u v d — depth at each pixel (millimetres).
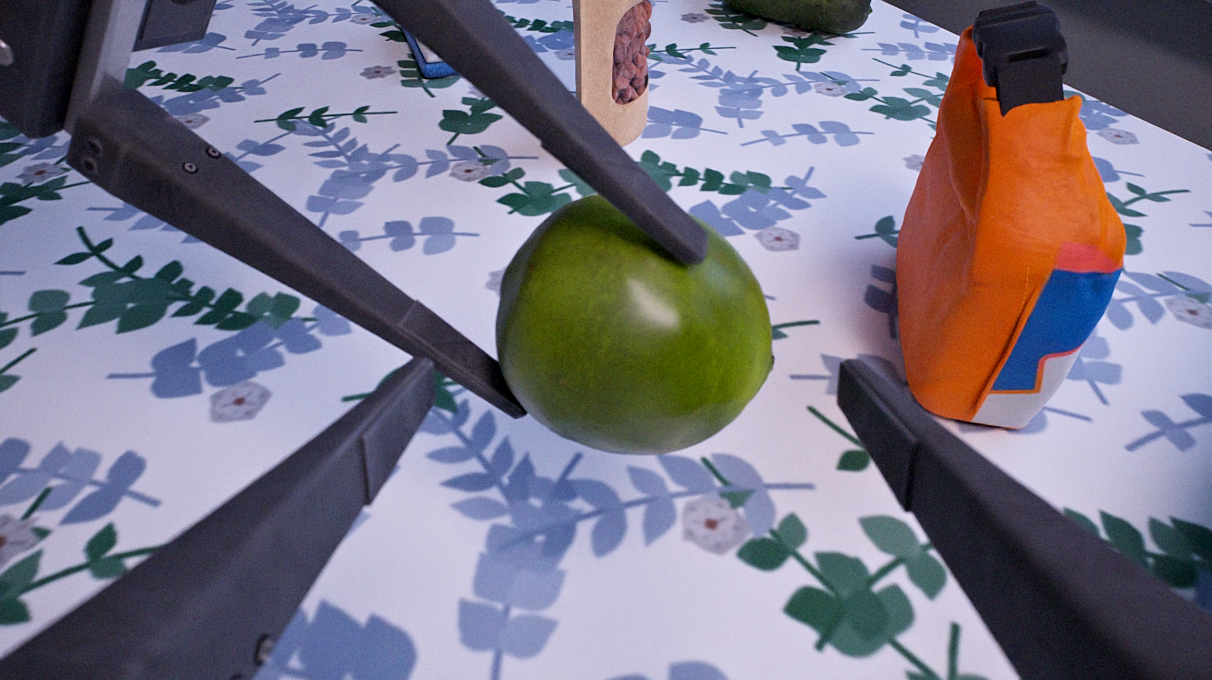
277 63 589
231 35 629
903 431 120
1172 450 314
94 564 268
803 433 317
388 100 545
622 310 166
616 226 175
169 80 563
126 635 71
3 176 459
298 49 610
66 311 368
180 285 384
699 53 618
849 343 360
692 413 176
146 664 68
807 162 488
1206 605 263
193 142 192
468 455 306
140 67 579
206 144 194
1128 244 424
